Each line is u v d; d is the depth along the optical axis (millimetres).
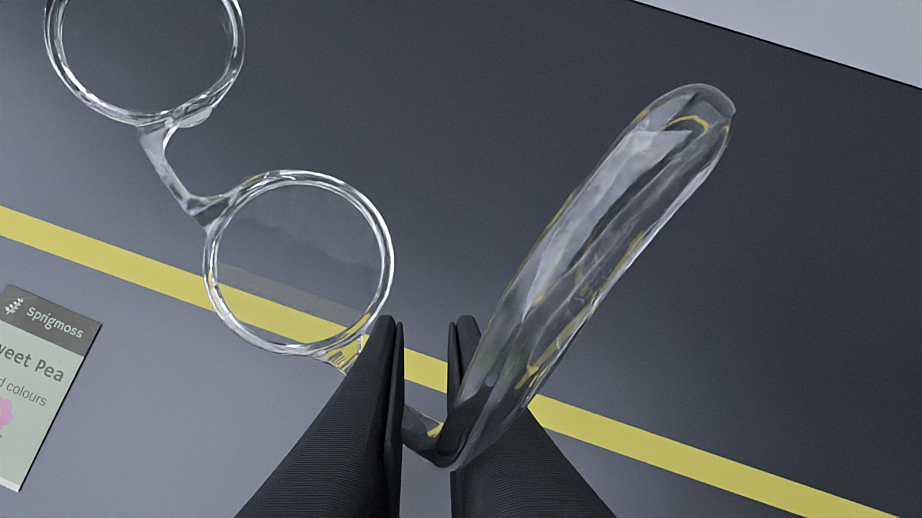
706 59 505
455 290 467
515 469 70
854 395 455
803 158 489
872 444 448
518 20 510
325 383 454
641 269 471
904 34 453
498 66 502
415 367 456
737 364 458
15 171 482
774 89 500
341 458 72
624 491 441
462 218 478
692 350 460
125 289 465
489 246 474
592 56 504
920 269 473
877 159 490
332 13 510
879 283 471
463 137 490
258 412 449
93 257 470
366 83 498
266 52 503
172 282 467
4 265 468
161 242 472
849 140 492
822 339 462
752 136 492
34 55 501
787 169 487
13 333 456
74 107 493
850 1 441
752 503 440
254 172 483
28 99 494
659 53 505
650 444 447
